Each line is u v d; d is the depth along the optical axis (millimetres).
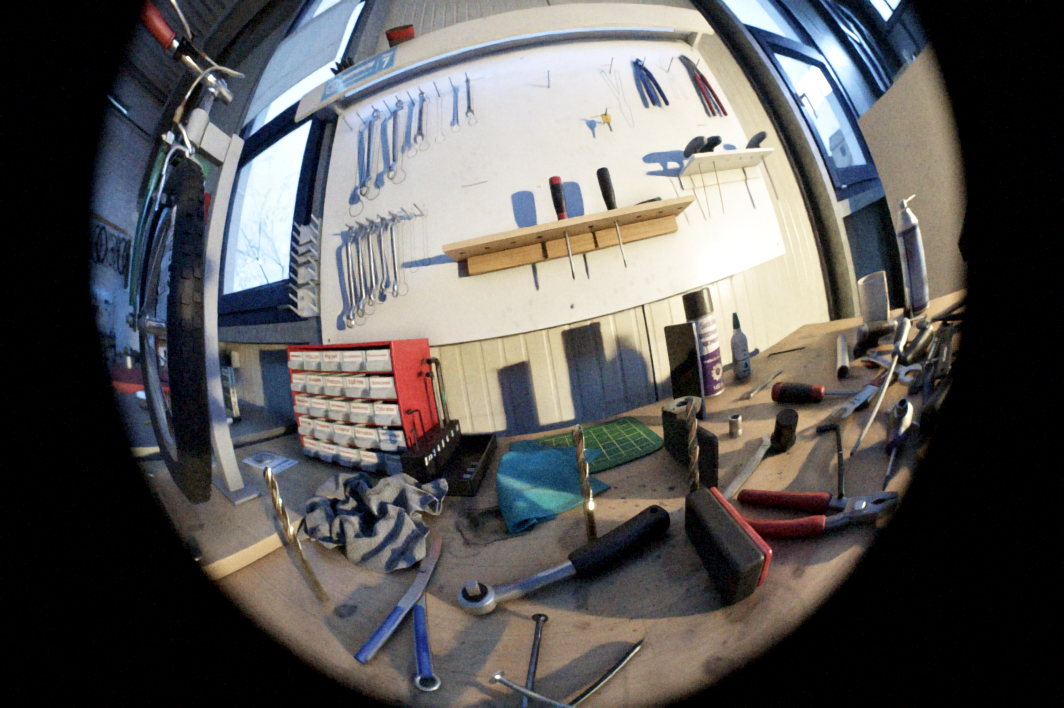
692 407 177
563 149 648
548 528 206
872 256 620
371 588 95
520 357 699
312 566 89
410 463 301
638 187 611
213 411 141
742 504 133
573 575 124
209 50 1496
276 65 1038
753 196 585
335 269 615
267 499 142
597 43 743
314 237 663
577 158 639
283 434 432
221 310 657
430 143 682
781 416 182
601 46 739
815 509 61
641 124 655
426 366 494
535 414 659
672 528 152
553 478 304
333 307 589
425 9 1140
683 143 635
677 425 272
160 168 101
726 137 634
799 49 816
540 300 565
